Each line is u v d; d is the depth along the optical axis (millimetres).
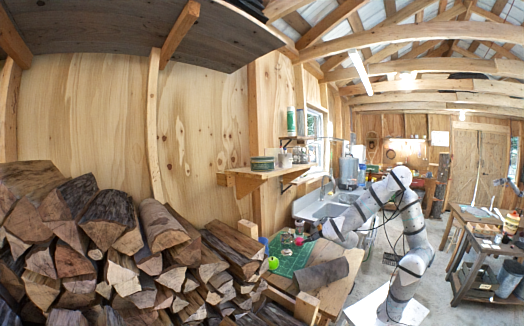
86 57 314
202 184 818
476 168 1697
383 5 845
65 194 151
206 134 807
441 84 1085
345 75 1511
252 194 1084
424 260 393
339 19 925
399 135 3046
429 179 2167
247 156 1036
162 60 498
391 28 660
